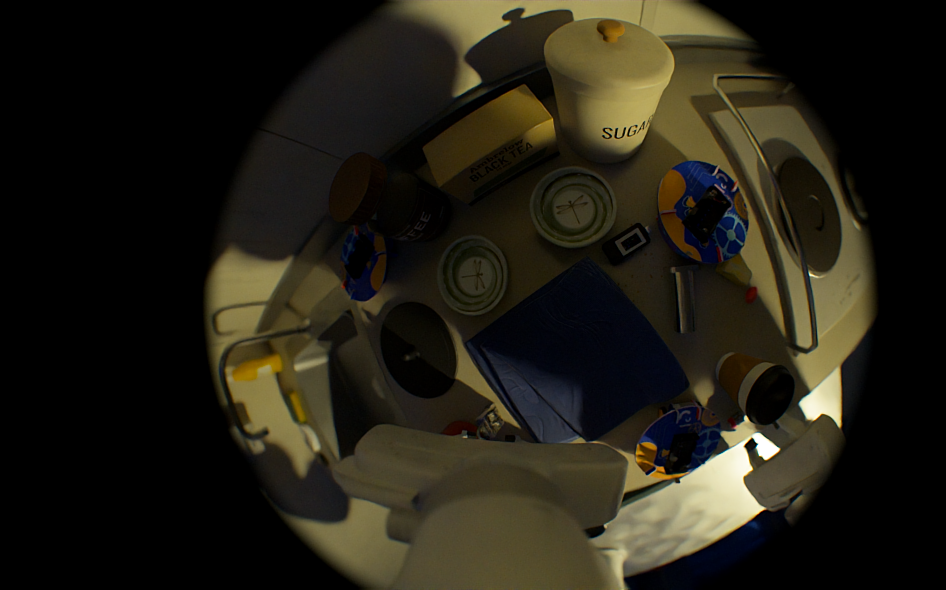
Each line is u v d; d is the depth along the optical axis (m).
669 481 0.364
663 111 0.236
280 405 0.433
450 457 0.136
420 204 0.224
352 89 0.128
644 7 0.117
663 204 0.222
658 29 0.154
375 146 0.225
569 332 0.272
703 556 1.150
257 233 0.186
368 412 0.557
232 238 0.143
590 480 0.123
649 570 0.946
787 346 0.226
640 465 0.252
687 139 0.236
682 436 0.234
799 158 0.177
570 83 0.136
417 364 0.324
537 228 0.256
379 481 0.094
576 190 0.261
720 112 0.208
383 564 0.401
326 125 0.146
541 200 0.263
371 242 0.288
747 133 0.163
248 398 0.320
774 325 0.236
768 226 0.219
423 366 0.322
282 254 0.273
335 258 0.348
